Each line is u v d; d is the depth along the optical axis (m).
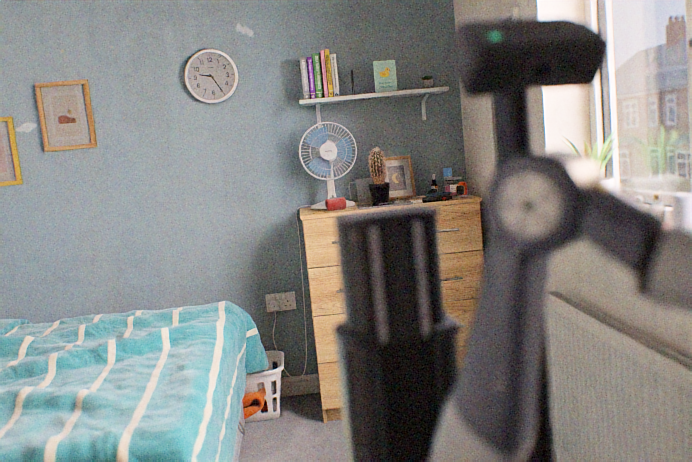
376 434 0.924
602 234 0.592
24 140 3.206
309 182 3.333
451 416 0.710
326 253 2.942
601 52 0.780
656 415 1.580
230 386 2.361
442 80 3.324
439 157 3.368
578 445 2.079
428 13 3.282
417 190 3.379
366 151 3.336
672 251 0.569
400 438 0.931
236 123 3.273
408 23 3.280
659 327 1.665
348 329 0.950
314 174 3.330
